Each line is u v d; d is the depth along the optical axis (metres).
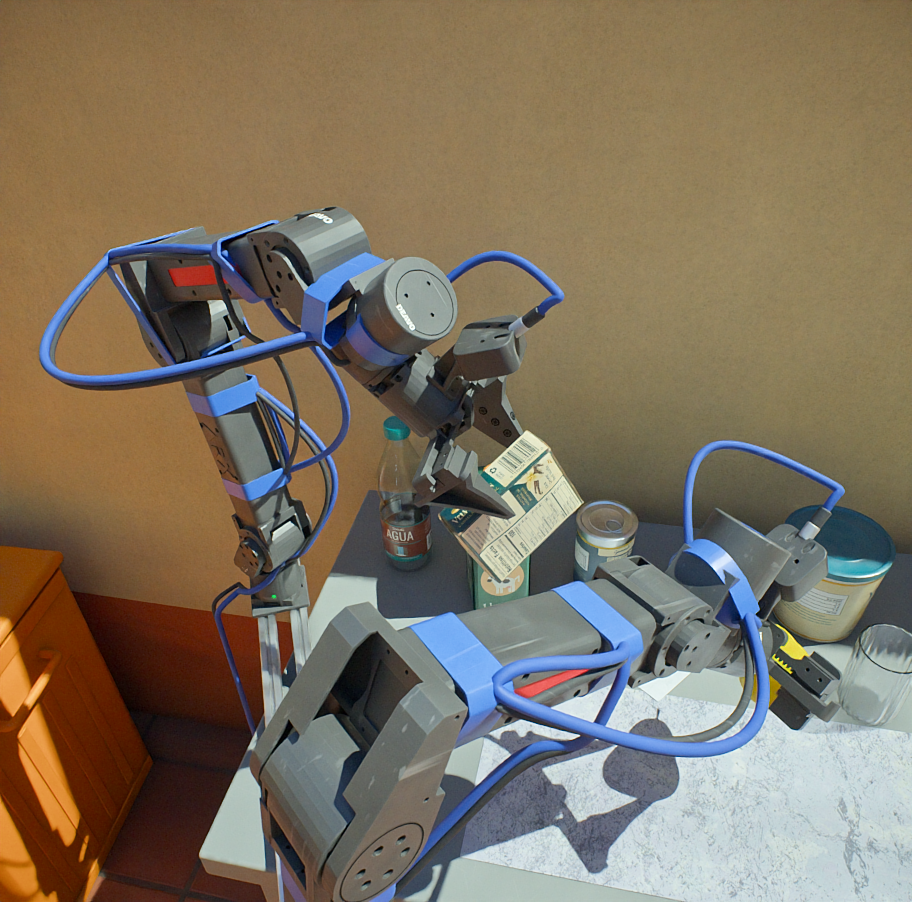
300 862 0.420
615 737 0.404
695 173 0.879
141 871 1.581
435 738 0.367
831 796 0.819
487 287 1.014
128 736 1.660
